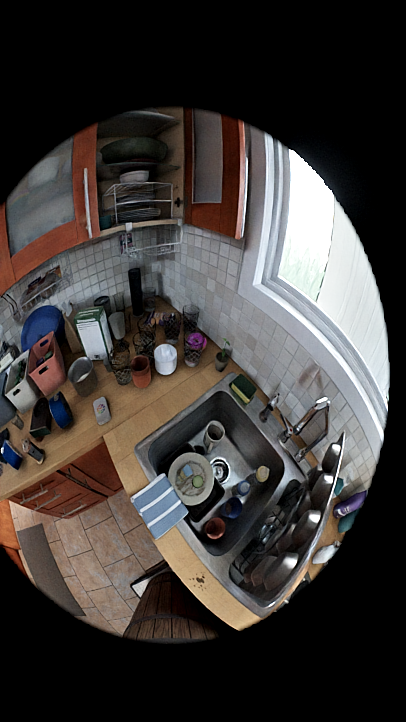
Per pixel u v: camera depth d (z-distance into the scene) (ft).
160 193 1.976
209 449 2.001
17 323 1.836
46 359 1.903
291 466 1.389
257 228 1.170
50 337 2.173
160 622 0.523
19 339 2.002
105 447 2.101
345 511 0.534
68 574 1.832
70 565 2.080
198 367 2.331
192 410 1.918
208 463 1.950
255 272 1.481
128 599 1.797
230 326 2.210
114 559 2.586
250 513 1.348
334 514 0.725
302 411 1.505
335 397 1.008
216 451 2.226
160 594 1.198
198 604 0.962
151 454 1.736
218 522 1.507
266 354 1.816
